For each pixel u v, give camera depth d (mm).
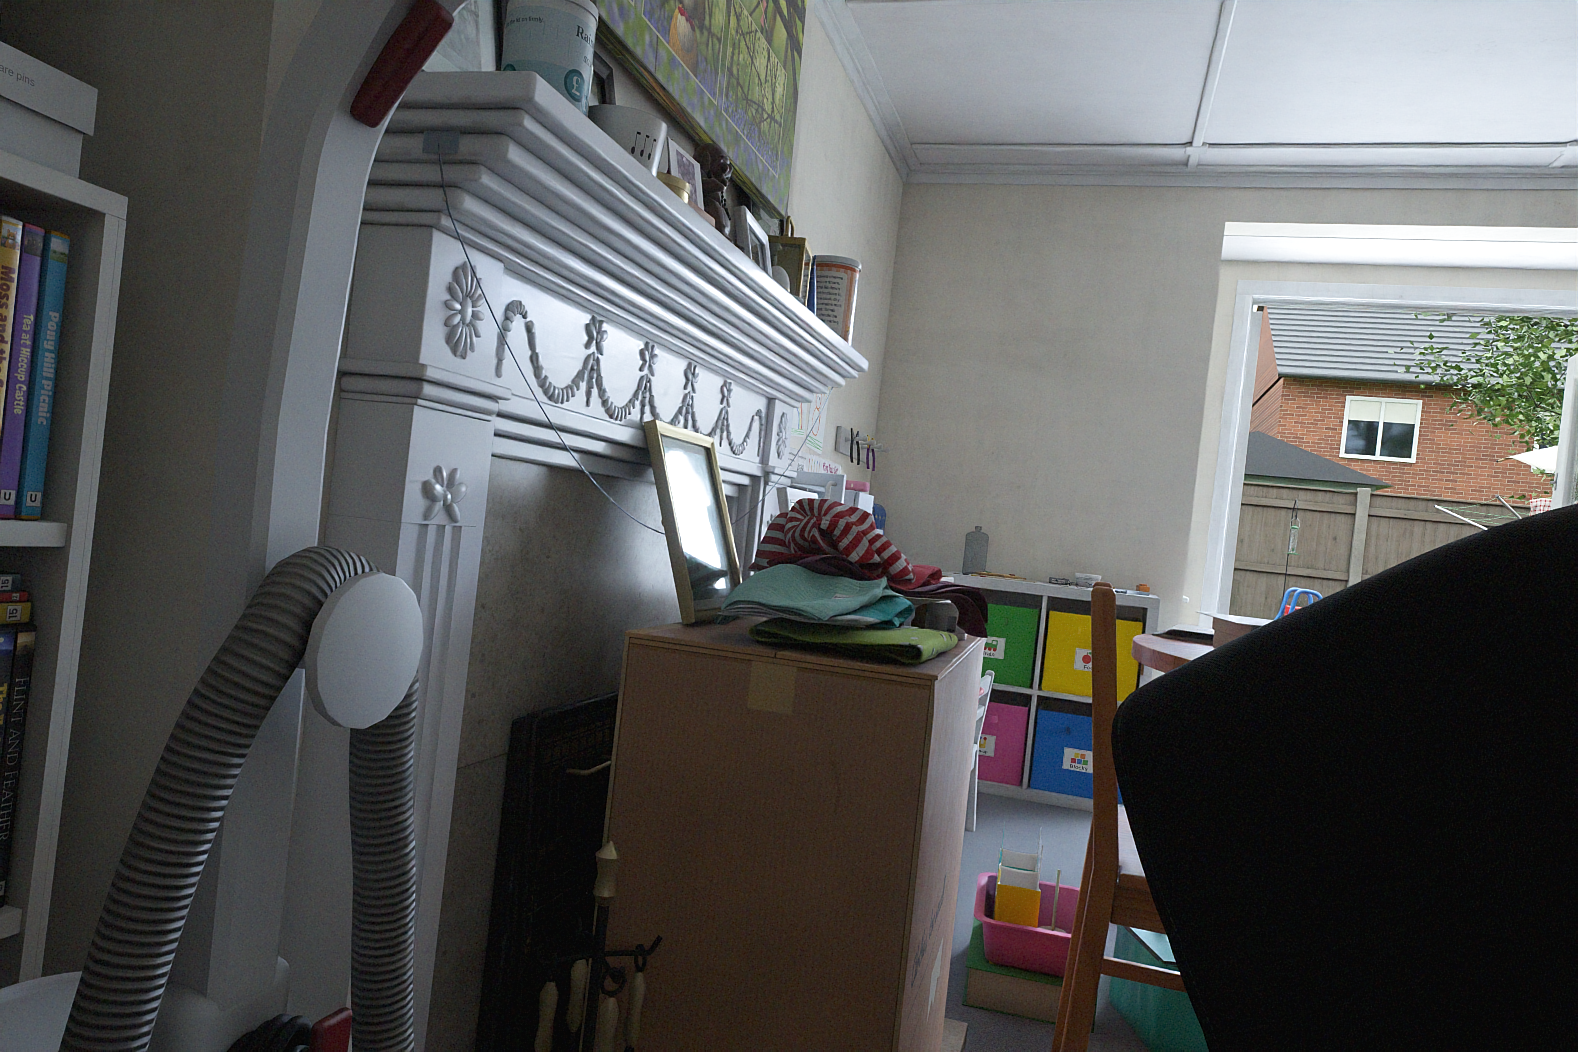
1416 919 474
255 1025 522
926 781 1143
